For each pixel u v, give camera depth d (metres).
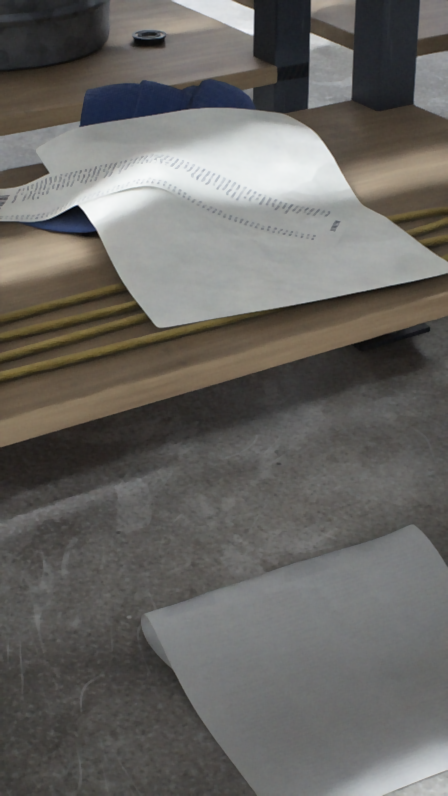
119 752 0.911
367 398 1.298
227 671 0.968
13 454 1.217
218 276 0.976
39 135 1.899
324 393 1.306
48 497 1.161
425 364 1.353
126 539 1.110
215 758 0.907
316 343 0.929
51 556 1.092
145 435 1.243
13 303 0.958
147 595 1.050
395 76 1.287
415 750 0.911
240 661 0.976
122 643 1.003
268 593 1.017
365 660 0.986
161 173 1.052
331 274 0.981
